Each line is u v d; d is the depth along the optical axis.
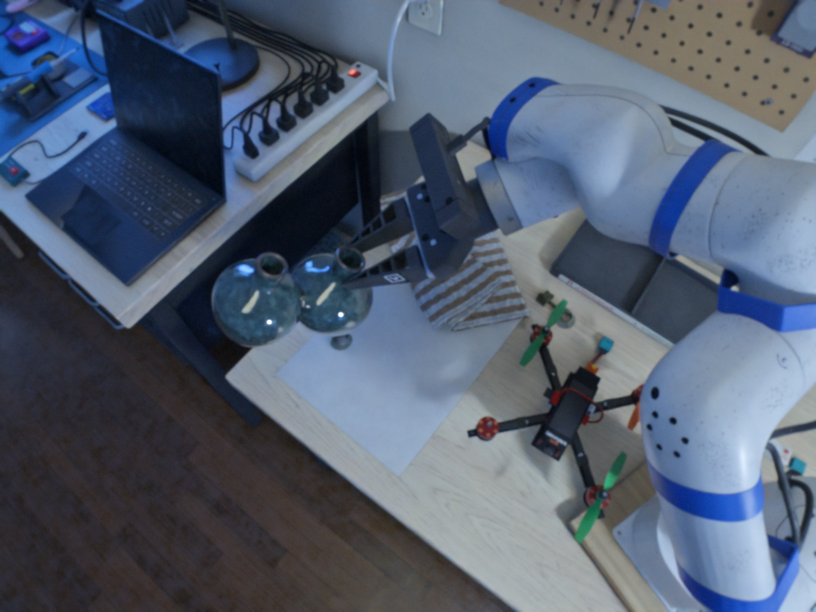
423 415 0.713
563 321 0.779
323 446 0.690
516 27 0.752
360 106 0.966
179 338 0.923
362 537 1.325
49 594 1.229
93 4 1.023
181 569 1.274
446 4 0.797
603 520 0.628
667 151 0.345
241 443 1.441
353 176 1.217
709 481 0.291
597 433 0.703
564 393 0.642
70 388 1.509
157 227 0.804
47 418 1.460
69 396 1.496
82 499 1.351
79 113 0.957
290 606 1.240
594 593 0.604
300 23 1.045
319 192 1.132
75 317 1.629
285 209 1.059
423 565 1.294
